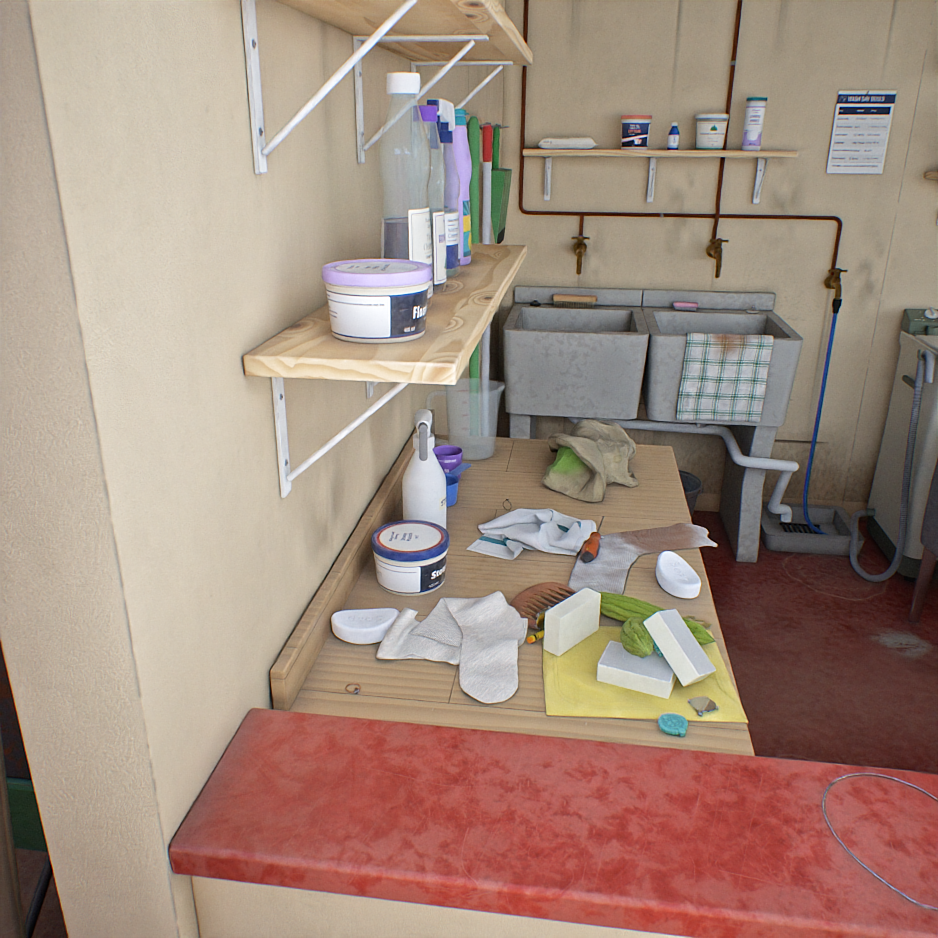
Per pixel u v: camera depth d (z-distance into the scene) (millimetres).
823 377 3295
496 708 997
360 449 1341
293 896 780
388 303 871
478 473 1698
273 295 924
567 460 1614
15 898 950
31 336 578
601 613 1189
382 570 1239
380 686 1036
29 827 1417
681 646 1012
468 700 1011
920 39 2961
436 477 1384
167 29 663
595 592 1133
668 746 936
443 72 1178
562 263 3408
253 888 783
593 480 1569
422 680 1048
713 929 684
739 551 3248
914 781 817
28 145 530
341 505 1248
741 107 3116
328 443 957
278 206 924
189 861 740
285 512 1002
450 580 1286
